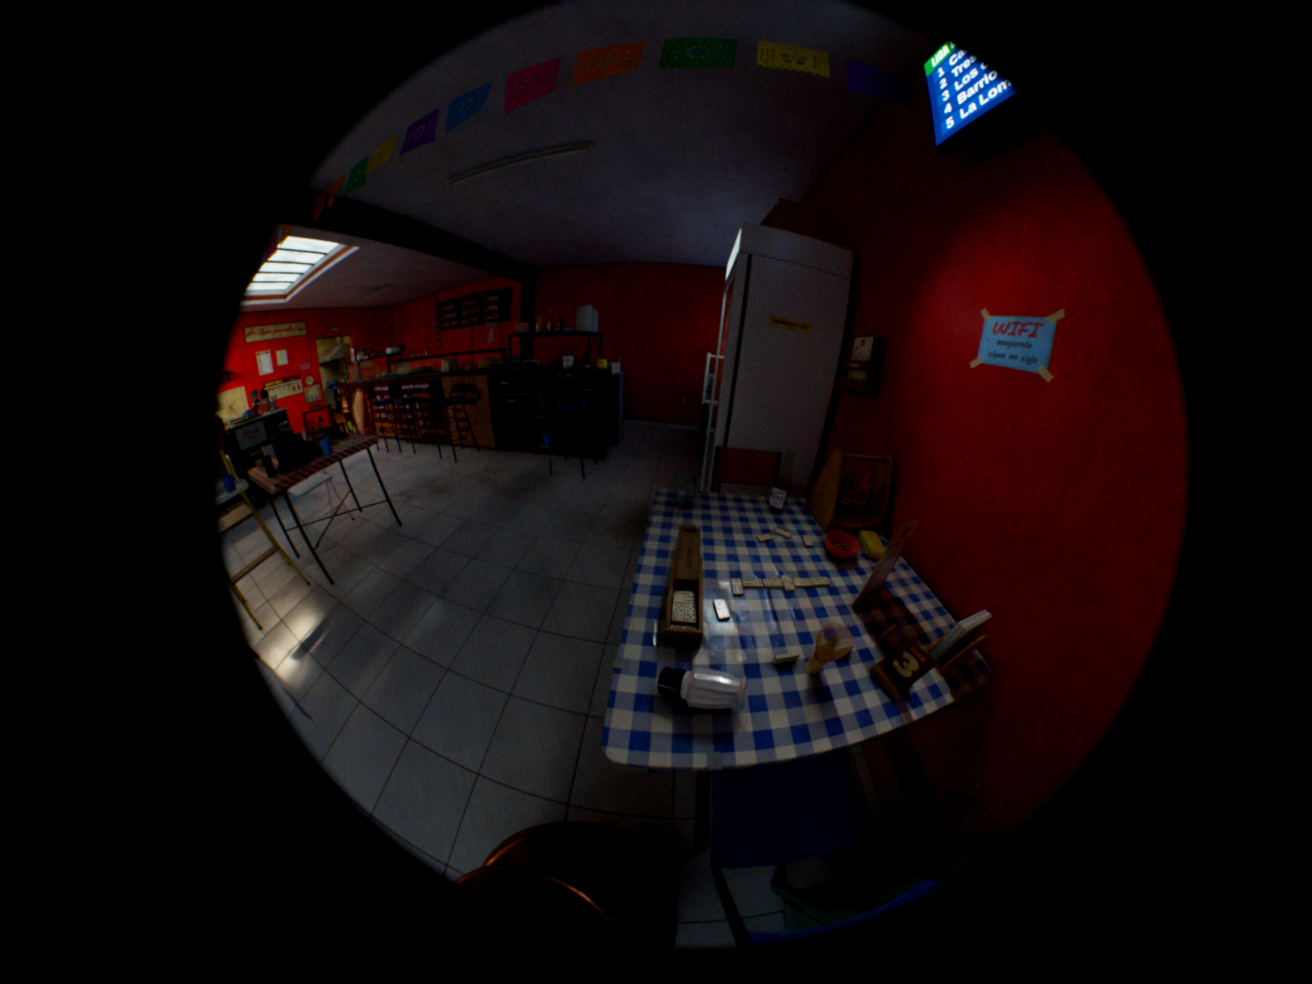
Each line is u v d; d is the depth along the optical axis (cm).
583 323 249.8
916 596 51.7
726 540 70.9
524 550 143.6
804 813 24.8
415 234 116.8
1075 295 16.0
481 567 121.5
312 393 190.0
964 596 43.1
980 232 33.0
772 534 75.3
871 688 31.9
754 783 32.3
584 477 243.6
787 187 130.6
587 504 203.8
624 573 143.4
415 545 117.3
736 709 30.4
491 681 68.4
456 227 147.9
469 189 101.2
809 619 47.5
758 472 125.6
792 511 88.6
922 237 53.6
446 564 114.2
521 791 36.3
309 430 67.4
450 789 25.9
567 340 387.5
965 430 49.9
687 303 361.0
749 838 21.1
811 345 107.4
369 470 176.2
